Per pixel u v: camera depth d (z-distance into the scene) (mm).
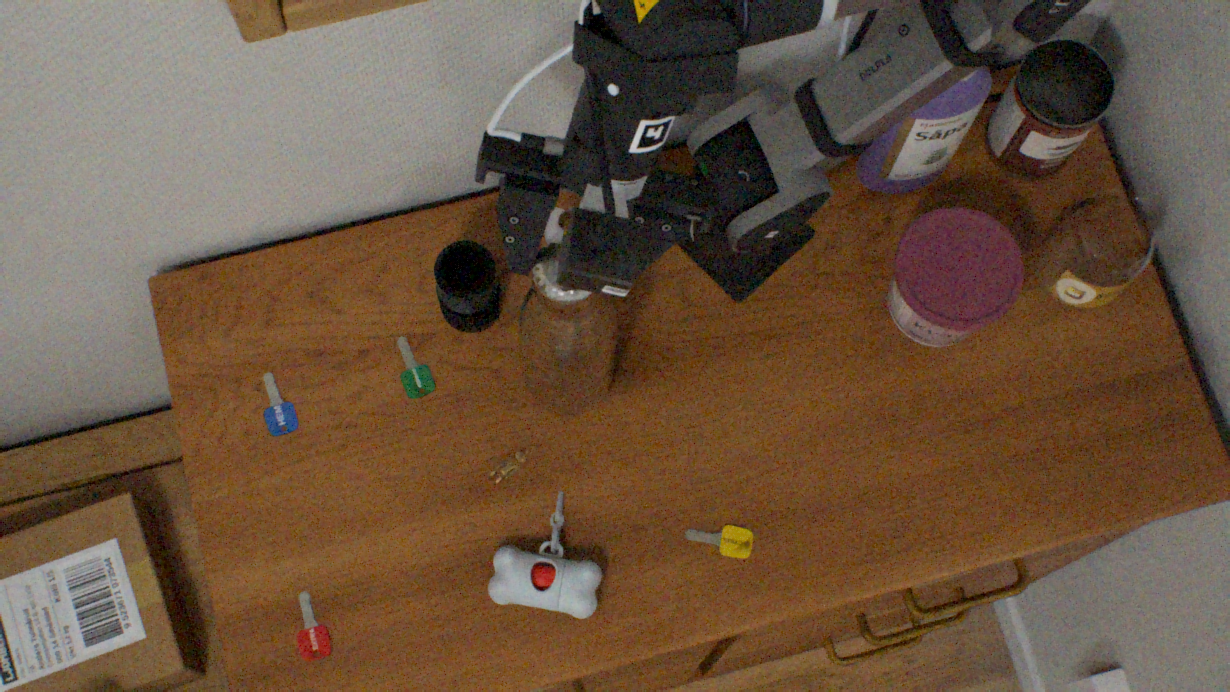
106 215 1175
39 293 1278
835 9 875
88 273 1267
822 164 1116
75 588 1464
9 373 1430
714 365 1254
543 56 1120
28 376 1450
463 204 1289
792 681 1994
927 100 1073
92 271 1265
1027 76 1273
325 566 1204
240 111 1078
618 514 1219
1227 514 1336
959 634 2014
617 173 921
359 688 1179
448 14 1028
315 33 1006
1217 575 1385
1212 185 1220
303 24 946
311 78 1060
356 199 1269
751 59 1218
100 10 917
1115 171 1308
